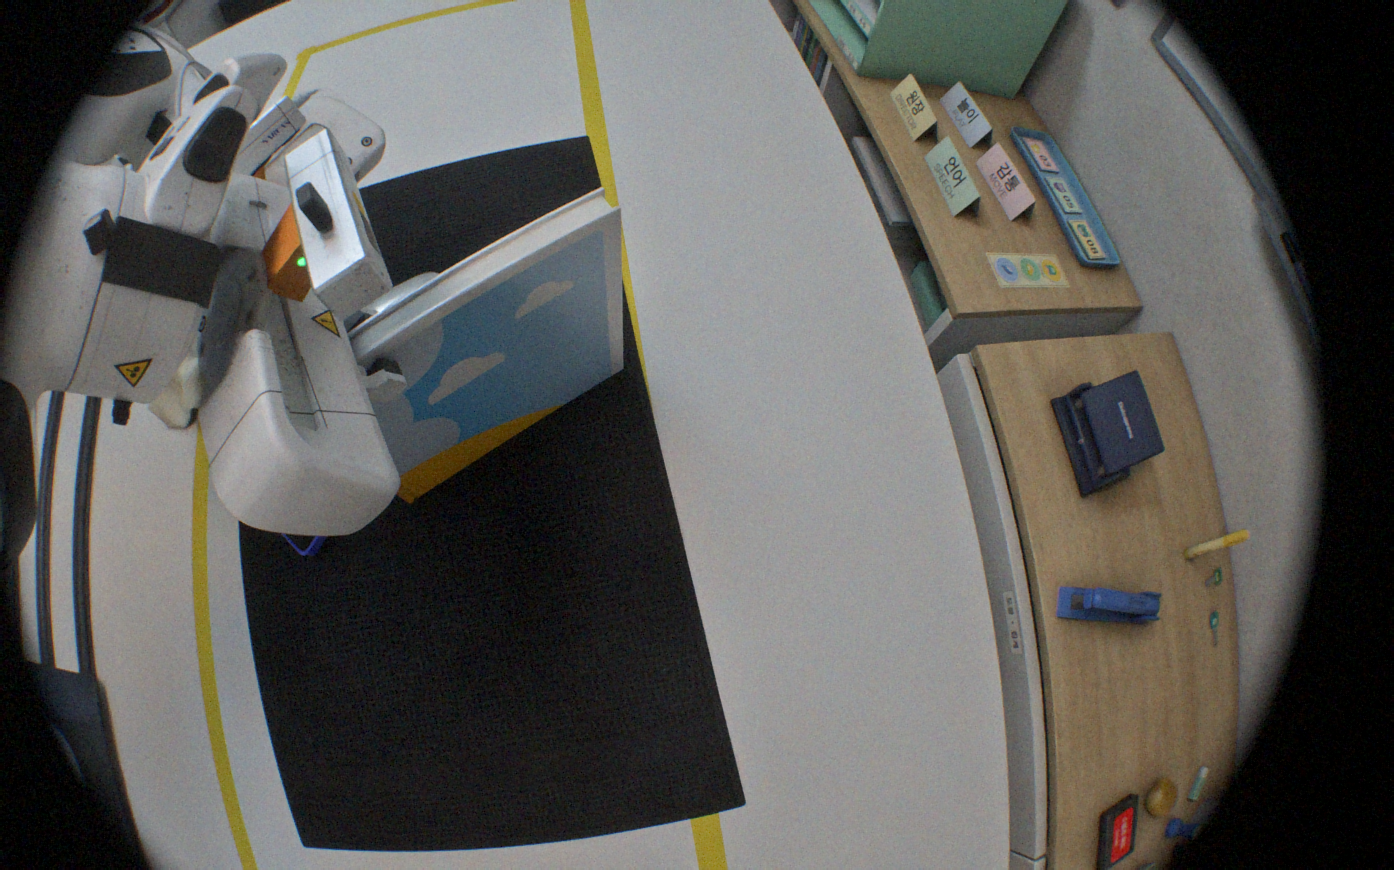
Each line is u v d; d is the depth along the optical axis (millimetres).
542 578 475
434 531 482
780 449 516
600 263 363
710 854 410
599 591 473
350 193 205
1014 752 529
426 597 465
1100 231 725
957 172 697
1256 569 486
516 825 410
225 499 194
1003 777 428
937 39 707
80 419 496
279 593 457
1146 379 613
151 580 449
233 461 190
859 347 549
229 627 445
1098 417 535
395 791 412
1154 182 603
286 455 187
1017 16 631
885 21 681
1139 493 564
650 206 589
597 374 505
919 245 1037
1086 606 483
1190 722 471
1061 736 479
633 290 558
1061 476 567
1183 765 452
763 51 684
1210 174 477
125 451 488
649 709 446
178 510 474
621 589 475
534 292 347
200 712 415
